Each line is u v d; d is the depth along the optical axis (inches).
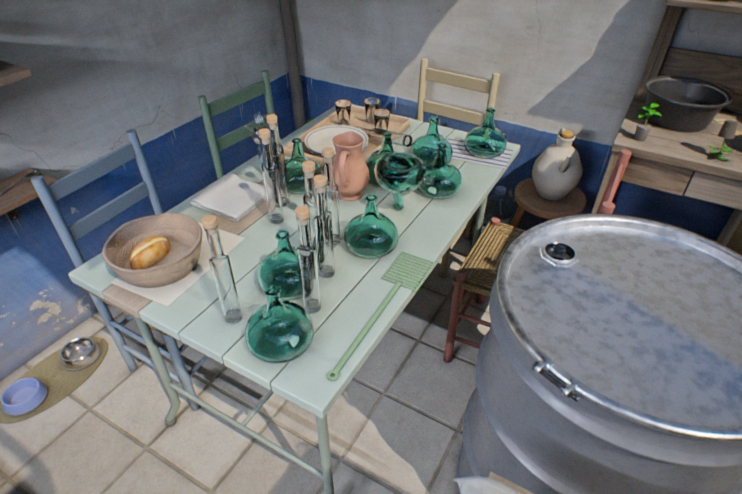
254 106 103.61
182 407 71.34
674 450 33.23
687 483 35.86
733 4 61.39
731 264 45.54
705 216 81.92
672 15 67.25
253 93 81.84
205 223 38.10
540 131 88.10
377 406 71.65
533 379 37.82
